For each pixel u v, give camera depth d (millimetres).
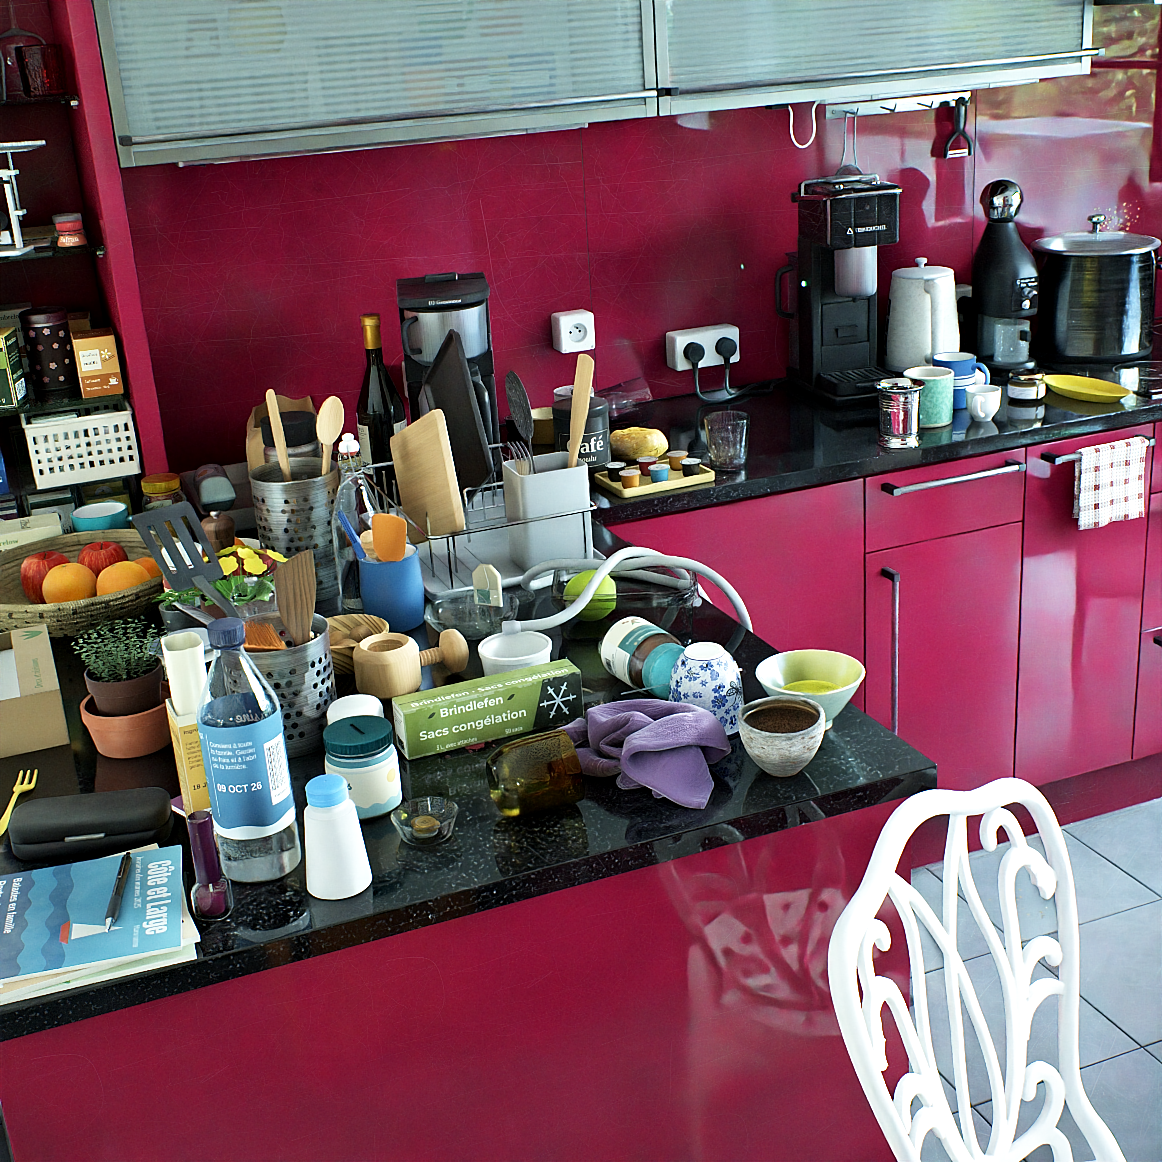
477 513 2528
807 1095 1732
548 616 2097
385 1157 1543
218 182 2721
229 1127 1465
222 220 2743
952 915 1583
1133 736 3166
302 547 2174
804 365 3127
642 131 2983
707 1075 1668
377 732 1588
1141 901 2981
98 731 1756
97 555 2244
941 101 3199
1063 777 3126
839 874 1651
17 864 1562
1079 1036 2619
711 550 2654
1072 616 3004
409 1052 1515
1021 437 2802
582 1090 1610
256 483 2161
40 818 1564
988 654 2955
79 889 1474
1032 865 1680
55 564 2226
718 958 1624
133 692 1747
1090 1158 2351
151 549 1790
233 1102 1458
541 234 2970
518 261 2970
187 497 2695
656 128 2992
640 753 1614
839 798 1600
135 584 2155
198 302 2771
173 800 1661
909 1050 1503
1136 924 2911
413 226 2874
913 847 3107
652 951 1589
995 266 3117
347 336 2890
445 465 2127
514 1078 1573
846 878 1656
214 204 2730
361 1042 1491
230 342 2813
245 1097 1461
